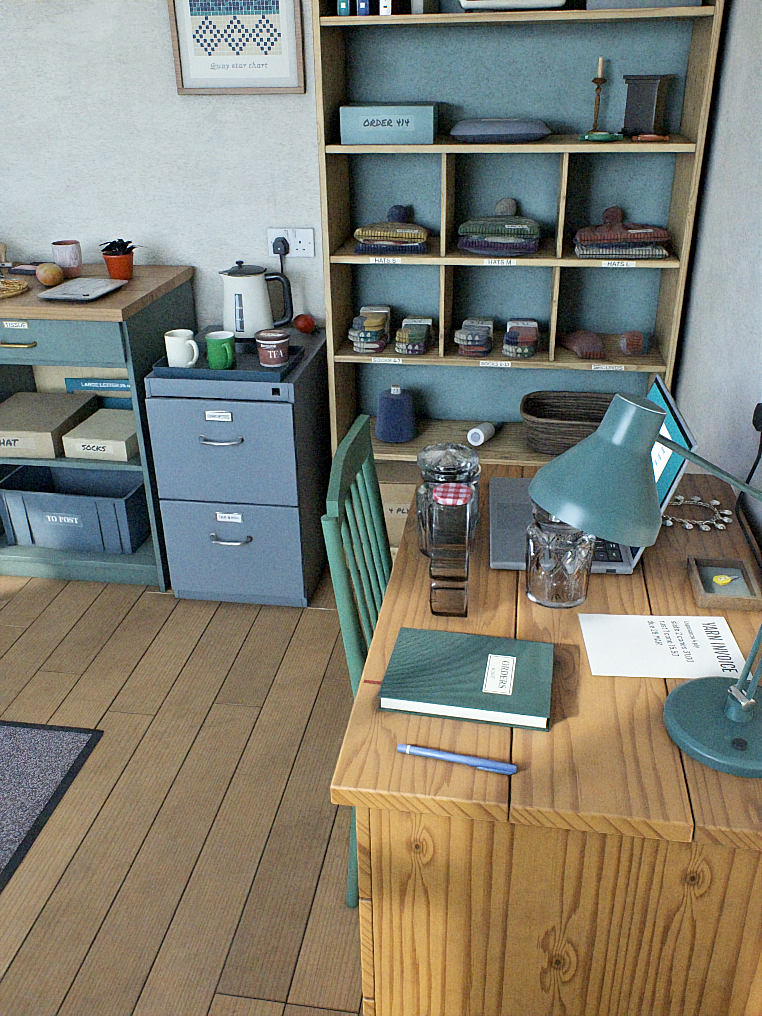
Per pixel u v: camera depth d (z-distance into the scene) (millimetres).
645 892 1033
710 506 1623
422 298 2762
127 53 2611
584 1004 1134
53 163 2787
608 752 1064
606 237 2320
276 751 2141
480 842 1039
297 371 2472
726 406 1894
